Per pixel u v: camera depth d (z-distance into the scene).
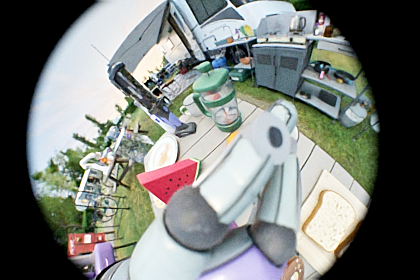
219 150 0.265
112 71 0.102
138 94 0.179
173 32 1.676
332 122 0.380
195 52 1.933
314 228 0.051
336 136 0.345
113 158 1.091
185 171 0.197
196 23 1.055
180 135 0.354
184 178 0.198
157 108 0.226
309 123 0.579
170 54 3.358
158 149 0.418
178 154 0.341
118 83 0.134
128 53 1.421
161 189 0.145
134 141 0.825
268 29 0.460
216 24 0.895
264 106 0.973
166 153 0.375
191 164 0.213
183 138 0.367
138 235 0.935
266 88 1.061
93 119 25.138
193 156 0.302
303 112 0.652
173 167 0.186
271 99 0.956
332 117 0.360
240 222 0.150
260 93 1.078
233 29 0.836
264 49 0.544
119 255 0.832
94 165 0.854
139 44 1.525
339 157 0.286
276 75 0.700
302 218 0.080
